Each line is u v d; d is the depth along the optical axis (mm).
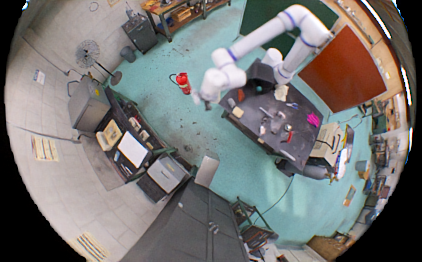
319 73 1528
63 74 825
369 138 1384
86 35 1166
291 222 1037
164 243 232
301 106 1078
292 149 921
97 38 1427
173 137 1783
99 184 518
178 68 2235
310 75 1729
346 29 660
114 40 1814
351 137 1054
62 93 691
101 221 217
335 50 1013
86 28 1083
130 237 263
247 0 1549
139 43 2028
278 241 828
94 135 936
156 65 2272
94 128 902
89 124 813
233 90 1142
